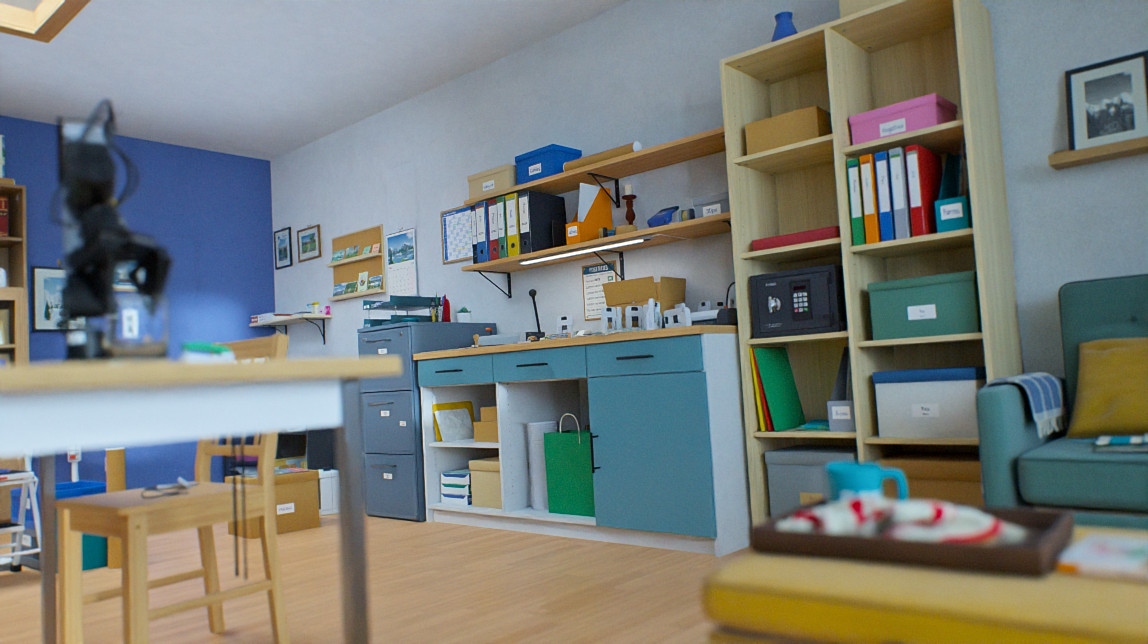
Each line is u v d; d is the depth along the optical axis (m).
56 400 0.951
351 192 5.715
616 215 4.114
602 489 3.355
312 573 3.131
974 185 2.617
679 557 3.041
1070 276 2.781
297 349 6.182
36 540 3.516
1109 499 1.958
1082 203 2.759
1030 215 2.864
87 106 5.085
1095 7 2.740
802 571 1.041
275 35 4.232
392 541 3.688
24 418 0.926
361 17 4.084
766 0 3.563
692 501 3.061
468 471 4.168
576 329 4.288
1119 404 2.269
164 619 2.596
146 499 2.038
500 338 4.288
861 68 3.151
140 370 0.974
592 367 3.398
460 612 2.478
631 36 4.062
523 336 4.207
